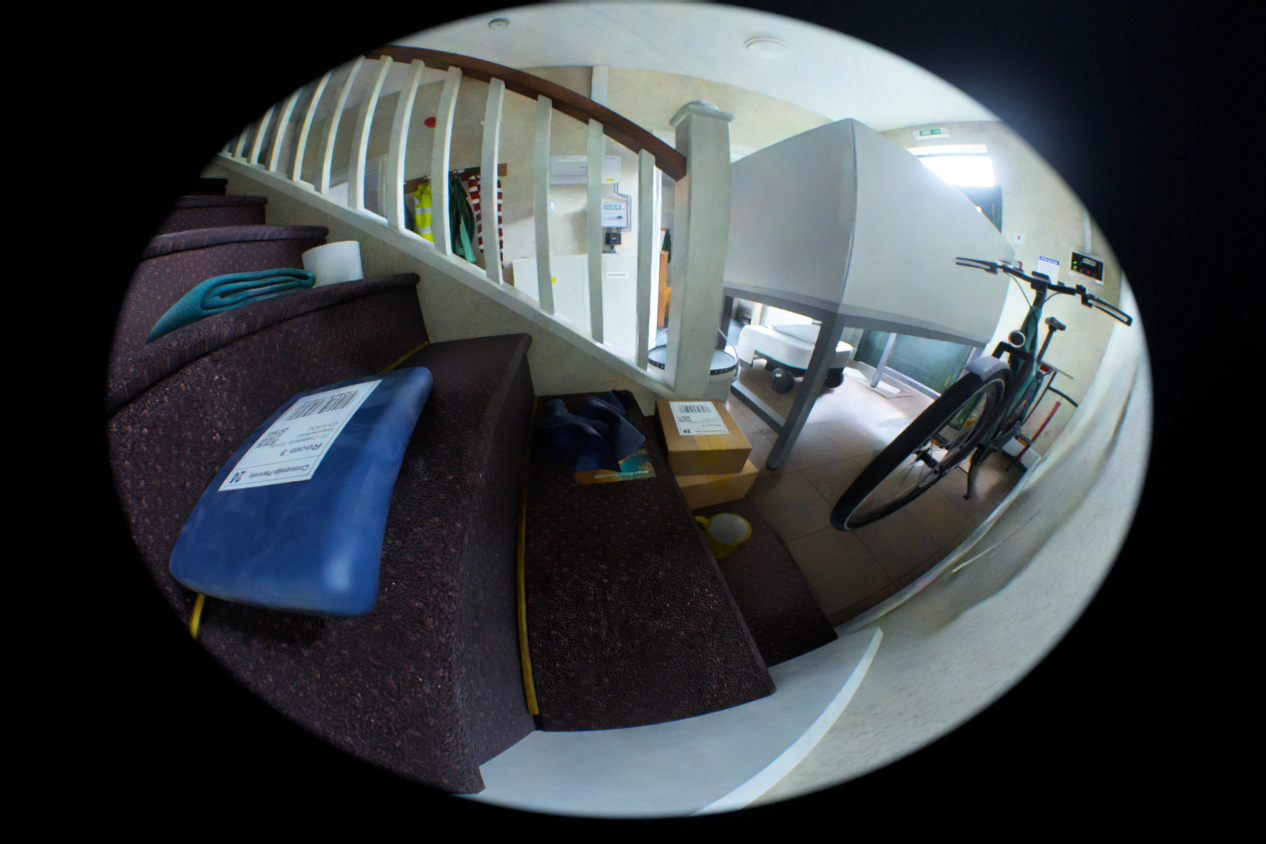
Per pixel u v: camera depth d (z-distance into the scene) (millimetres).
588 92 765
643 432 580
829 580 549
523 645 193
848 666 131
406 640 77
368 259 414
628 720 117
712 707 127
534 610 244
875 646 170
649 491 432
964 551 405
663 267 2618
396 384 199
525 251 1553
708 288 621
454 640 91
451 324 568
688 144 375
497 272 544
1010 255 453
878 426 1243
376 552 85
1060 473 194
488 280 532
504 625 193
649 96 829
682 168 427
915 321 636
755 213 729
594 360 699
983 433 393
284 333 183
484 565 213
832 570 577
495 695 102
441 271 485
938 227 410
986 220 357
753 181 658
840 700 71
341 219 317
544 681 159
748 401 1087
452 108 227
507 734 68
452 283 508
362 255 403
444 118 240
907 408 1431
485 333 600
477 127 842
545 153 373
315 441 121
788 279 709
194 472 64
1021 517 245
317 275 274
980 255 468
